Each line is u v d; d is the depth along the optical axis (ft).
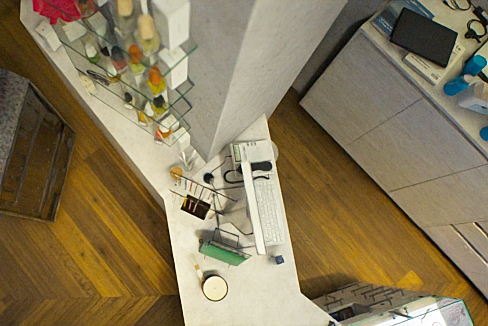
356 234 8.208
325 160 8.421
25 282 8.073
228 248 4.578
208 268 5.033
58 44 5.393
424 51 5.226
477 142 5.202
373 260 8.135
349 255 8.149
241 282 5.010
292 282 5.010
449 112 5.257
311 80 7.889
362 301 6.481
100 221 8.242
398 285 8.066
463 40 5.406
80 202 8.296
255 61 2.678
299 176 8.373
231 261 4.767
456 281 8.076
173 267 8.116
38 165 6.762
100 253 8.154
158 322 7.968
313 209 8.278
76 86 5.363
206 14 2.291
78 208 8.279
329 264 8.124
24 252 8.155
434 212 7.186
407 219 8.251
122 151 6.041
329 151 8.448
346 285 7.514
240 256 4.493
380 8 5.464
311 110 8.145
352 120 7.219
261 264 5.040
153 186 5.201
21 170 6.086
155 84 3.184
